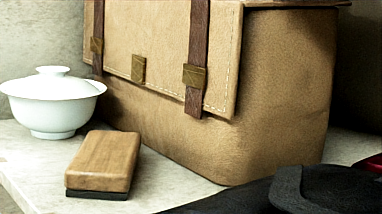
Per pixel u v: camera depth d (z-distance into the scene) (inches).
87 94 19.10
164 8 16.91
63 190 14.62
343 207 8.73
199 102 15.12
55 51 22.61
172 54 16.55
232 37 13.87
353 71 20.91
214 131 15.10
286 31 14.47
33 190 14.52
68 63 22.91
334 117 21.78
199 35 15.09
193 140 16.04
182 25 16.01
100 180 13.83
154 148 18.17
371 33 20.03
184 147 16.47
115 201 13.88
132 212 13.12
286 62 14.59
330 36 15.24
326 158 16.87
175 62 16.40
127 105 20.01
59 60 22.73
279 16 14.30
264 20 14.15
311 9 14.81
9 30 21.70
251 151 14.50
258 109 14.39
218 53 14.43
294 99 14.90
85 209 13.28
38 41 22.26
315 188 9.92
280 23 14.34
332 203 9.01
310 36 14.88
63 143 19.11
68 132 19.64
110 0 20.37
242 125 14.43
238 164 14.53
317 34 14.99
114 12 20.10
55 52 22.62
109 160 14.89
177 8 16.23
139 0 18.35
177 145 16.84
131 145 16.32
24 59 22.11
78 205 13.54
